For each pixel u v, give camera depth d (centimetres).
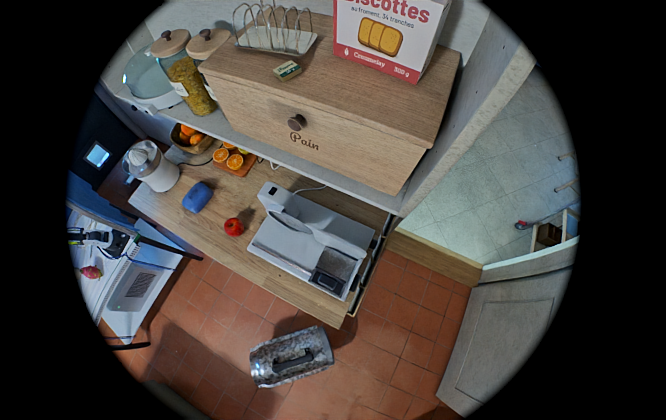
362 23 31.3
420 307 160.0
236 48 41.0
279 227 88.1
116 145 211.0
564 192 191.5
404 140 33.0
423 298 162.4
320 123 38.6
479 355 117.6
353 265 79.8
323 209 92.9
